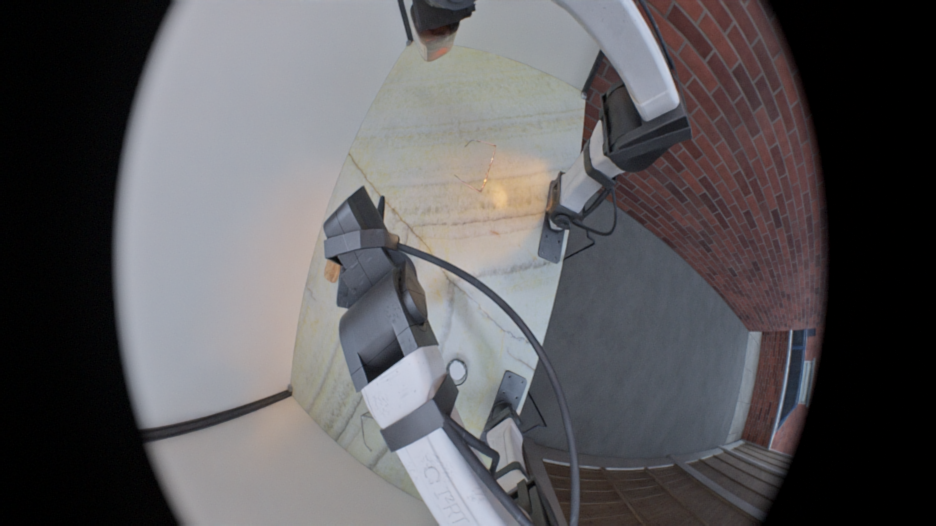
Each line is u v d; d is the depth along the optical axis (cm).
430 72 68.2
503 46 63.7
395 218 60.6
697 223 85.0
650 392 113.0
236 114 19.9
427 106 65.7
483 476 10.1
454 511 10.4
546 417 118.2
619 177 108.8
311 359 55.8
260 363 39.6
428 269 58.1
